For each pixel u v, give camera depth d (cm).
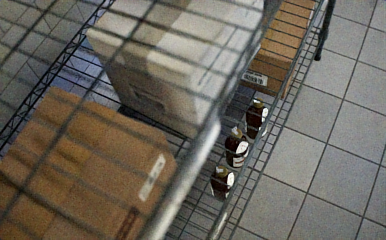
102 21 60.5
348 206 118.7
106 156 34.9
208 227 121.0
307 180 124.6
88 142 50.1
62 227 45.0
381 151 126.1
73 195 46.9
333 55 147.2
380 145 127.1
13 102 85.4
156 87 61.8
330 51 148.3
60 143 50.7
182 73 54.2
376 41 148.3
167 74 56.1
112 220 44.8
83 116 52.1
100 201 46.0
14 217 46.2
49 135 51.4
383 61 143.3
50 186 47.7
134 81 64.7
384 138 128.2
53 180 48.1
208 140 36.0
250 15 66.6
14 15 75.9
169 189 32.9
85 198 46.5
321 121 134.2
